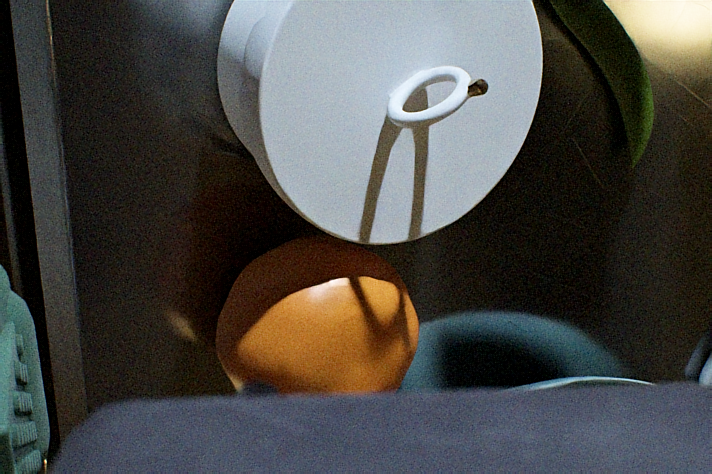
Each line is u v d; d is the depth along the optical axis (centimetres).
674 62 43.4
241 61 32.5
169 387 37.5
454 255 41.4
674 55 43.2
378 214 33.4
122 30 32.8
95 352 35.8
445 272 41.4
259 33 30.6
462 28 32.7
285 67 30.4
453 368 43.2
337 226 32.9
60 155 33.2
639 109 42.2
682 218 46.4
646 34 42.2
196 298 36.9
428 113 30.6
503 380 44.6
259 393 5.8
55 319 37.6
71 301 35.2
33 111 34.8
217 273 36.9
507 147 34.9
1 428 12.5
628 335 47.2
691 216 46.6
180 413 5.3
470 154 34.3
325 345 33.5
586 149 42.7
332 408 5.3
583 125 42.2
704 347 49.8
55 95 32.5
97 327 35.5
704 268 48.1
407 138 33.0
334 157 32.1
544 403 5.2
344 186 32.6
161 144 34.5
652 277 46.7
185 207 35.6
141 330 36.3
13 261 75.2
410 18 31.7
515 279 43.2
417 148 33.3
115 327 35.8
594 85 41.8
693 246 47.3
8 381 13.5
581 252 44.3
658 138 44.3
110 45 32.7
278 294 33.7
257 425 5.2
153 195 35.0
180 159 35.0
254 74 30.5
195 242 36.2
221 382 38.4
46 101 33.2
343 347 33.8
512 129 34.7
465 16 32.6
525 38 33.8
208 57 34.3
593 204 43.8
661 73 43.2
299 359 33.4
